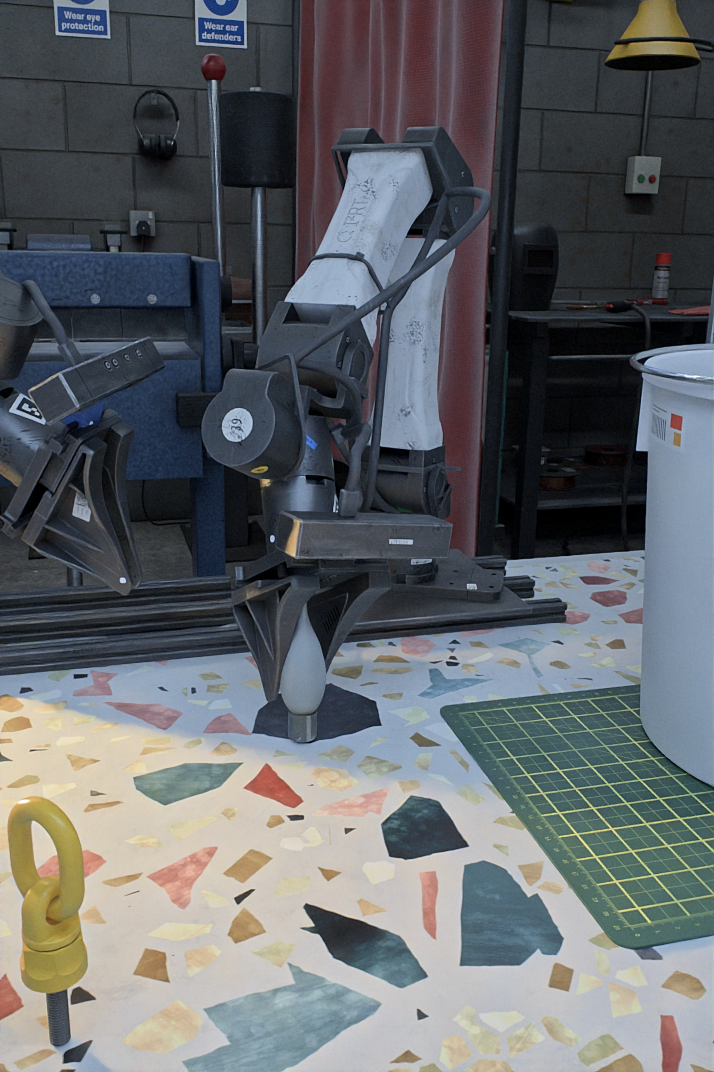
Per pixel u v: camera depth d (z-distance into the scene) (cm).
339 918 56.3
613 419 434.3
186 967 52.3
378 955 53.5
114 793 68.4
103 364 67.9
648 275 419.3
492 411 203.7
